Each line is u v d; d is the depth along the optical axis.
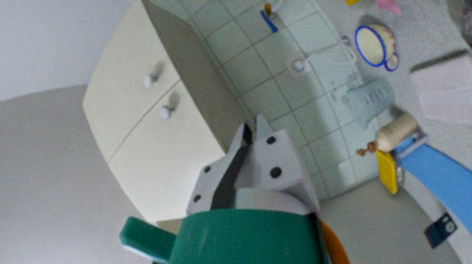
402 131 0.248
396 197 0.361
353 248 0.329
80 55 0.548
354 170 0.553
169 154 0.377
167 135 0.359
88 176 0.660
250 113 0.599
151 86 0.300
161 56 0.298
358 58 0.388
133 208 0.870
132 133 0.398
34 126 0.345
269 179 0.067
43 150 0.391
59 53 0.379
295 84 0.520
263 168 0.076
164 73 0.310
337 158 0.560
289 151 0.074
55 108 0.523
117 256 0.556
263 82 0.549
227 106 0.474
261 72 0.537
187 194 0.409
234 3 0.466
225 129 0.386
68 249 0.301
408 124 0.240
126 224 0.062
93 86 0.405
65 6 0.200
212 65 0.535
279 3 0.396
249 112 0.598
